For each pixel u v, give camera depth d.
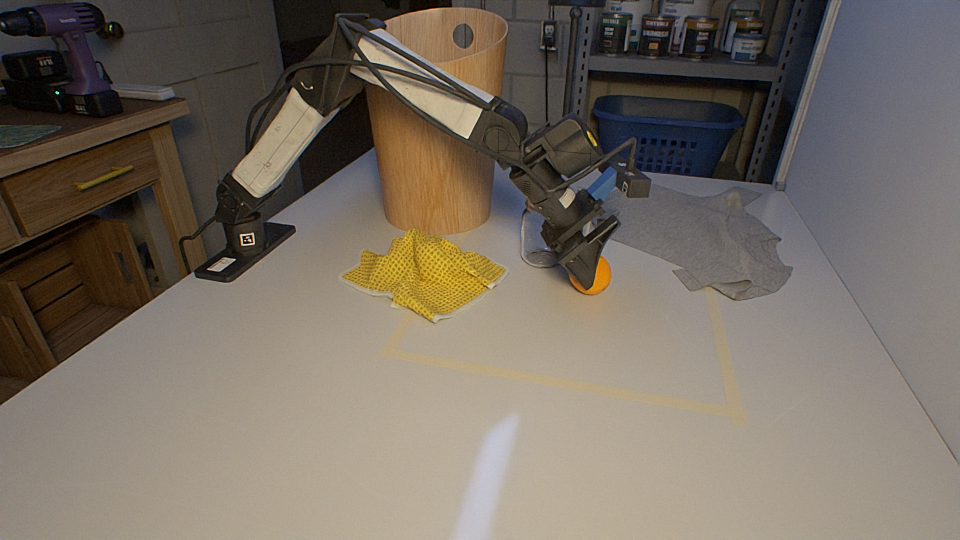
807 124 1.145
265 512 0.494
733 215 1.102
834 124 1.003
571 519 0.494
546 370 0.674
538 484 0.527
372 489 0.518
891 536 0.484
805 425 0.601
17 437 0.563
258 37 2.297
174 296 0.803
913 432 0.595
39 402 0.608
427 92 0.689
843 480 0.537
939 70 0.691
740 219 1.086
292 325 0.746
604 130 1.918
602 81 2.147
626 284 0.860
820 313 0.798
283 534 0.475
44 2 1.624
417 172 0.929
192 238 0.943
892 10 0.839
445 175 0.932
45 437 0.564
